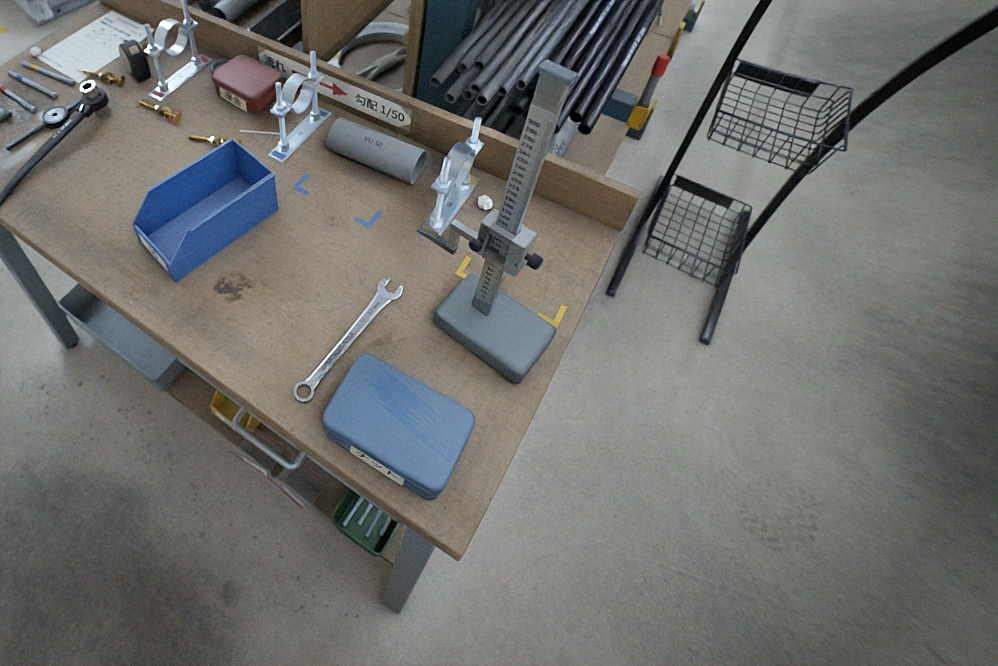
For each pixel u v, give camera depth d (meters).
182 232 0.974
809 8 2.745
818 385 1.623
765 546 1.397
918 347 1.700
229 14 1.310
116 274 0.932
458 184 0.933
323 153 1.083
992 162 2.110
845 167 2.116
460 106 1.979
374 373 0.753
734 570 1.368
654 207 1.918
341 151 1.046
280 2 1.393
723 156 2.174
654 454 1.518
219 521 1.468
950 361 1.682
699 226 1.976
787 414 1.574
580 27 1.401
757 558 1.383
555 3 1.468
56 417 1.655
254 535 1.445
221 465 1.556
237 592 1.362
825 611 1.348
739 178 2.103
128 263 0.945
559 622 1.304
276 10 1.311
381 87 1.072
